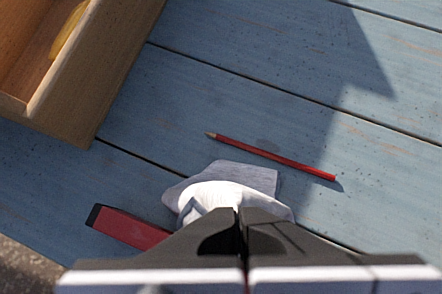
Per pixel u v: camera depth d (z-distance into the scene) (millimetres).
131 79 383
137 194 341
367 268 72
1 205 350
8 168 362
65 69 281
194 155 349
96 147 361
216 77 374
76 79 299
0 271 1079
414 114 342
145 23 378
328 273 71
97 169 353
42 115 275
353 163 332
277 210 261
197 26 397
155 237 276
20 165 362
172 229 328
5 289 1061
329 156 336
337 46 373
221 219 130
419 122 339
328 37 377
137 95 376
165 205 310
